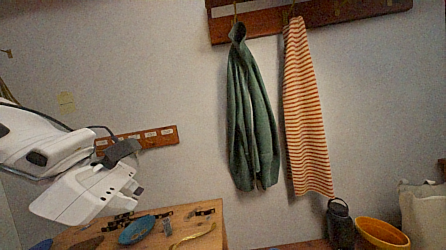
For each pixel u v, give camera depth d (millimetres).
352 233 487
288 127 505
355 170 594
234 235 620
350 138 582
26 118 183
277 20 524
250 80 473
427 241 419
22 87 566
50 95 569
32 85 565
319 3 519
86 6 540
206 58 556
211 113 574
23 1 539
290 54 458
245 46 482
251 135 466
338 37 549
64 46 553
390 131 580
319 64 557
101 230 486
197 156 589
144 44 552
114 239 437
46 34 549
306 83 471
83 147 205
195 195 604
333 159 590
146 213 561
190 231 415
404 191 494
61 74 562
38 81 564
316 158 497
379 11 521
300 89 491
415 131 580
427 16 542
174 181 599
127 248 390
